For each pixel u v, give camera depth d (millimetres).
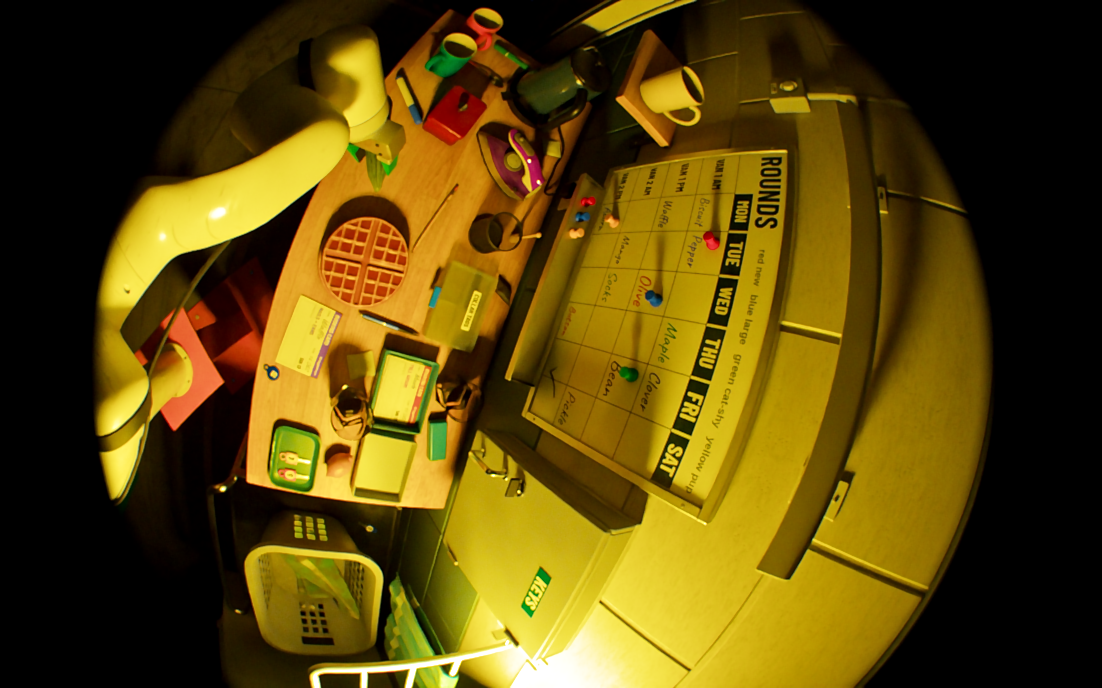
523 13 1102
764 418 334
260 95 128
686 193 471
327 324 560
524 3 1129
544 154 732
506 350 776
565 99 575
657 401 440
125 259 72
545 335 637
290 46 668
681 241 464
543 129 631
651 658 327
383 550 909
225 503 1037
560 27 572
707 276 420
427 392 711
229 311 955
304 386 556
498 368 783
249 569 451
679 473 387
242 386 1054
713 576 320
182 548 824
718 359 385
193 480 911
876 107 197
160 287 692
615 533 383
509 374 602
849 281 194
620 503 455
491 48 561
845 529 220
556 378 603
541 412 611
